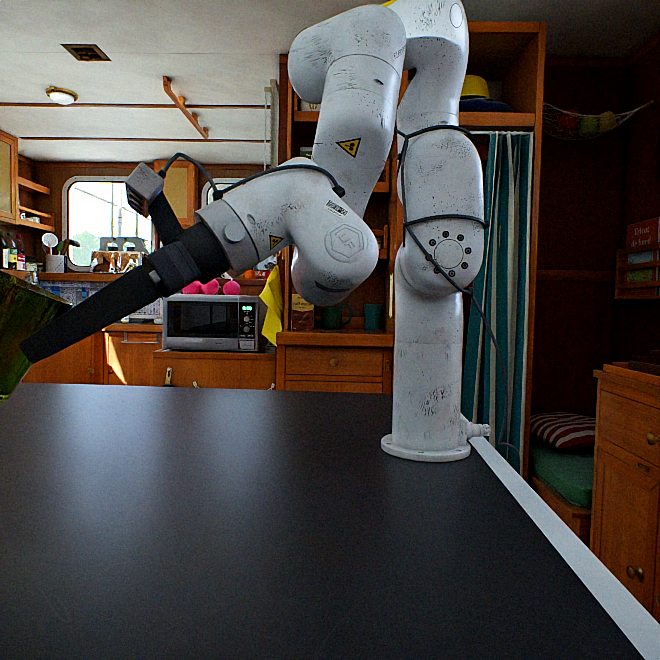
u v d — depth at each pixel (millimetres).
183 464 659
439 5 627
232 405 1033
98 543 443
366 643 320
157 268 438
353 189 608
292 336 1822
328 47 585
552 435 1909
